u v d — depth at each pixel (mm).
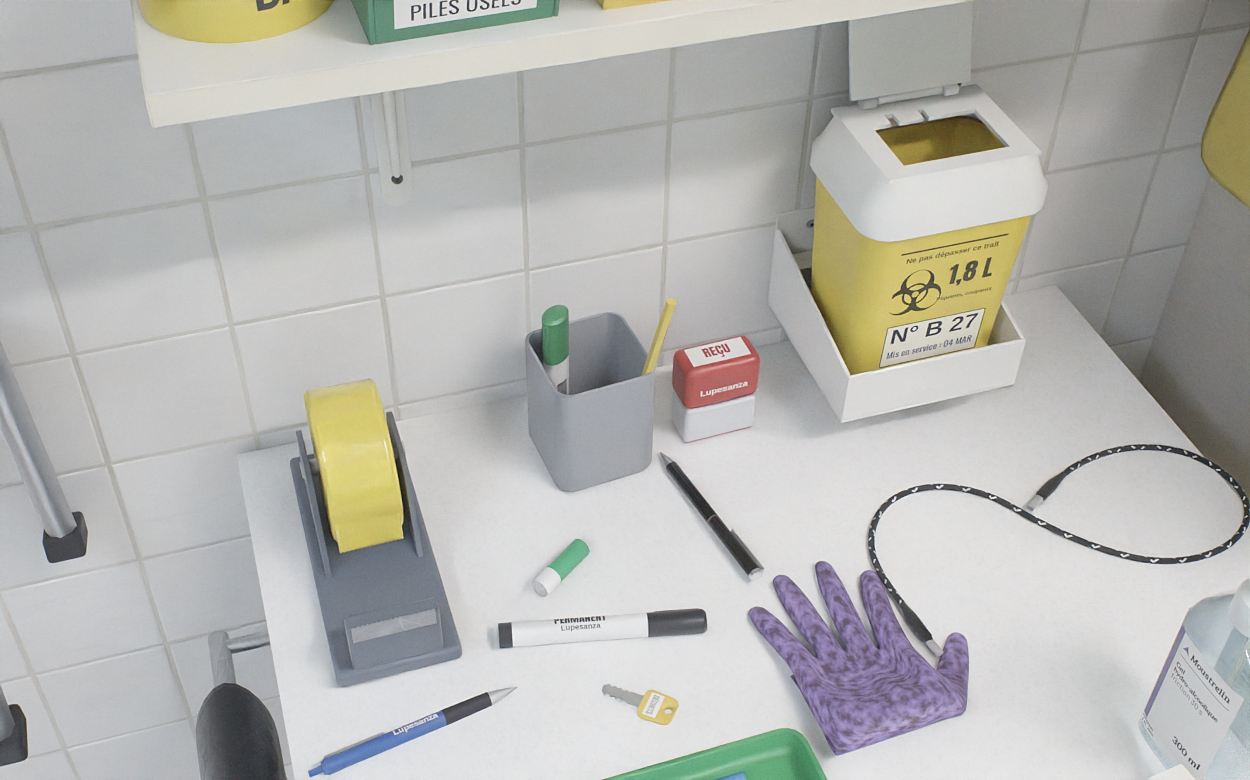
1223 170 1012
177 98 697
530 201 1028
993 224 990
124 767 1308
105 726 1263
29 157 890
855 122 994
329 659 962
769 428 1125
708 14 757
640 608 995
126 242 950
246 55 720
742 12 762
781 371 1174
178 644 1222
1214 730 843
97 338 993
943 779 898
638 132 1017
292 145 940
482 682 949
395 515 969
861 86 996
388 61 718
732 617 990
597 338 1083
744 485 1081
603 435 1042
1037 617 991
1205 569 1024
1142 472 1093
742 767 900
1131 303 1308
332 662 945
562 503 1066
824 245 1052
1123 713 934
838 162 993
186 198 943
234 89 703
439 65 728
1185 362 1310
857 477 1087
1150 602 1001
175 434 1070
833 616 982
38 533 1093
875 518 1050
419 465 1094
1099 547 1032
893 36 989
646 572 1018
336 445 943
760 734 900
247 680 1280
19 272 941
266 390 1069
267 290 1010
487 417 1132
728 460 1100
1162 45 1113
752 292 1154
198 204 948
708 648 970
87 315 978
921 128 1052
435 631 933
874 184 956
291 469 1071
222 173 938
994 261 1017
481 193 1010
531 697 940
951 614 993
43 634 1166
